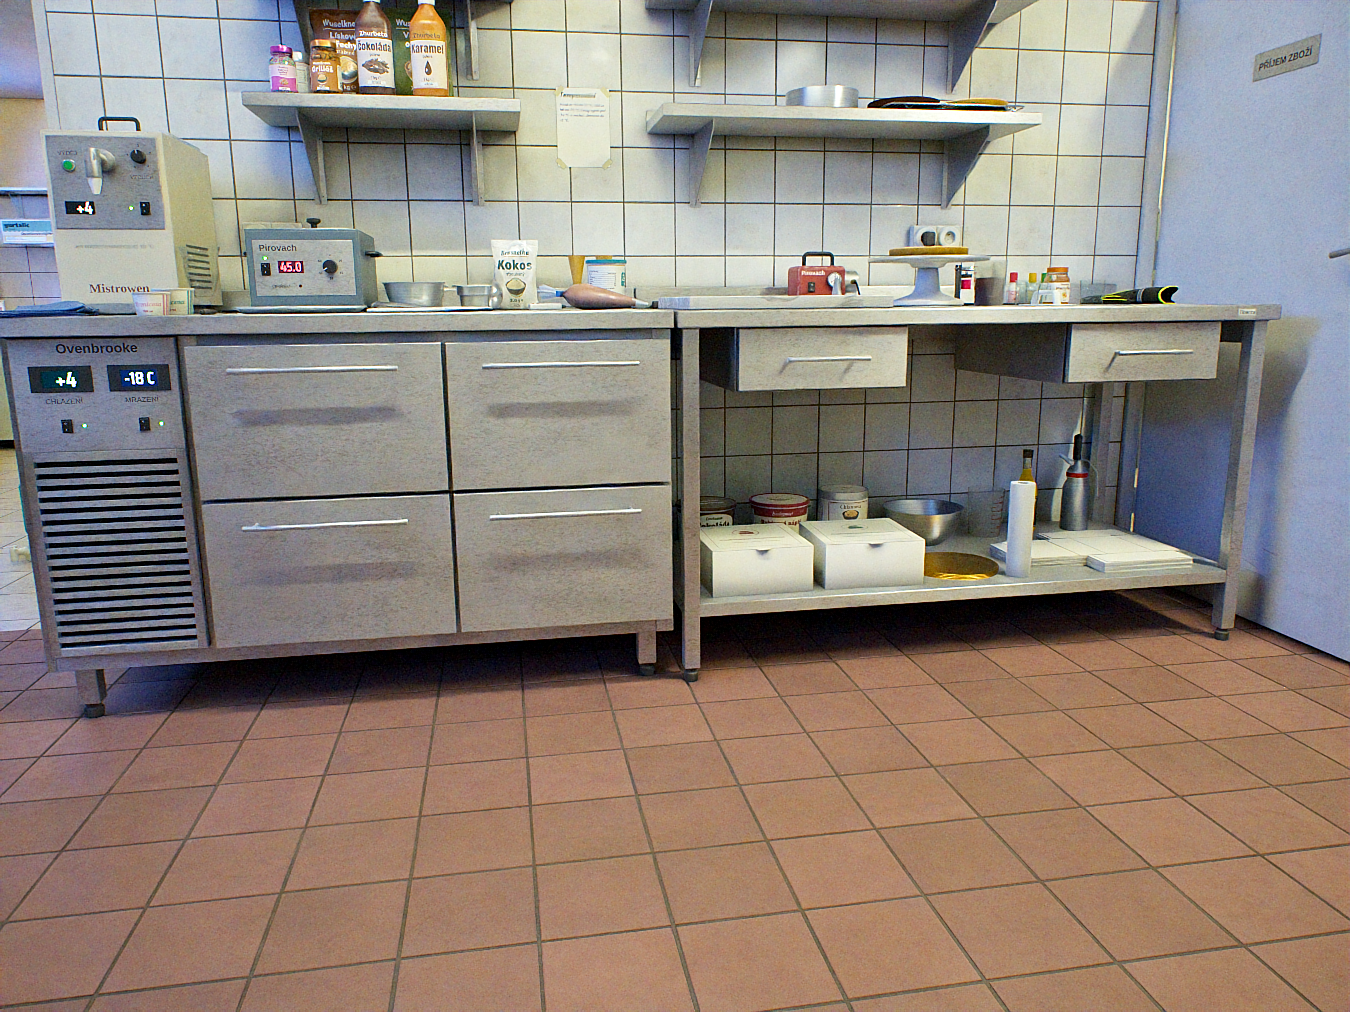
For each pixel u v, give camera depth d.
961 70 2.816
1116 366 2.419
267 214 2.627
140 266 2.204
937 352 3.042
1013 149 2.958
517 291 2.679
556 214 2.759
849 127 2.688
